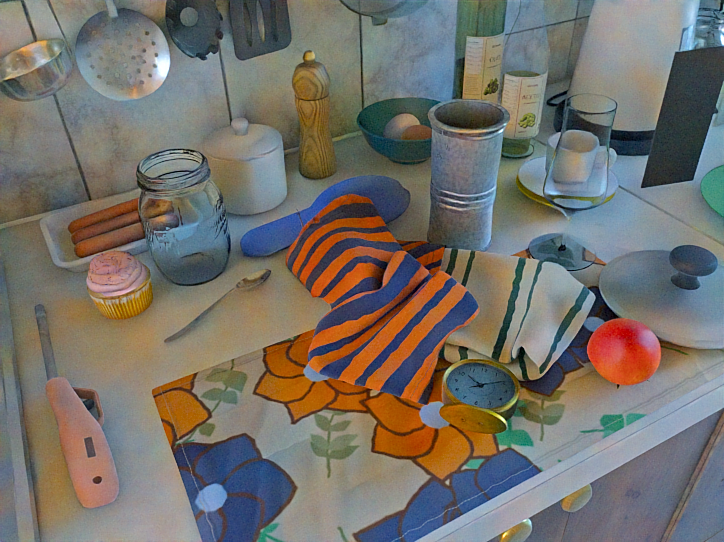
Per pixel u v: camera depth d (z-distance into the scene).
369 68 0.901
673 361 0.558
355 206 0.678
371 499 0.460
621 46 0.806
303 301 0.643
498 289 0.625
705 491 0.793
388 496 0.462
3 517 0.456
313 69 0.766
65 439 0.485
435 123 0.615
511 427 0.507
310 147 0.822
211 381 0.559
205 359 0.582
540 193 0.752
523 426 0.508
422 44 0.922
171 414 0.530
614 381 0.525
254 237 0.722
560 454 0.486
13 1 0.661
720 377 0.543
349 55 0.875
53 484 0.481
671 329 0.569
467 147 0.613
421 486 0.468
